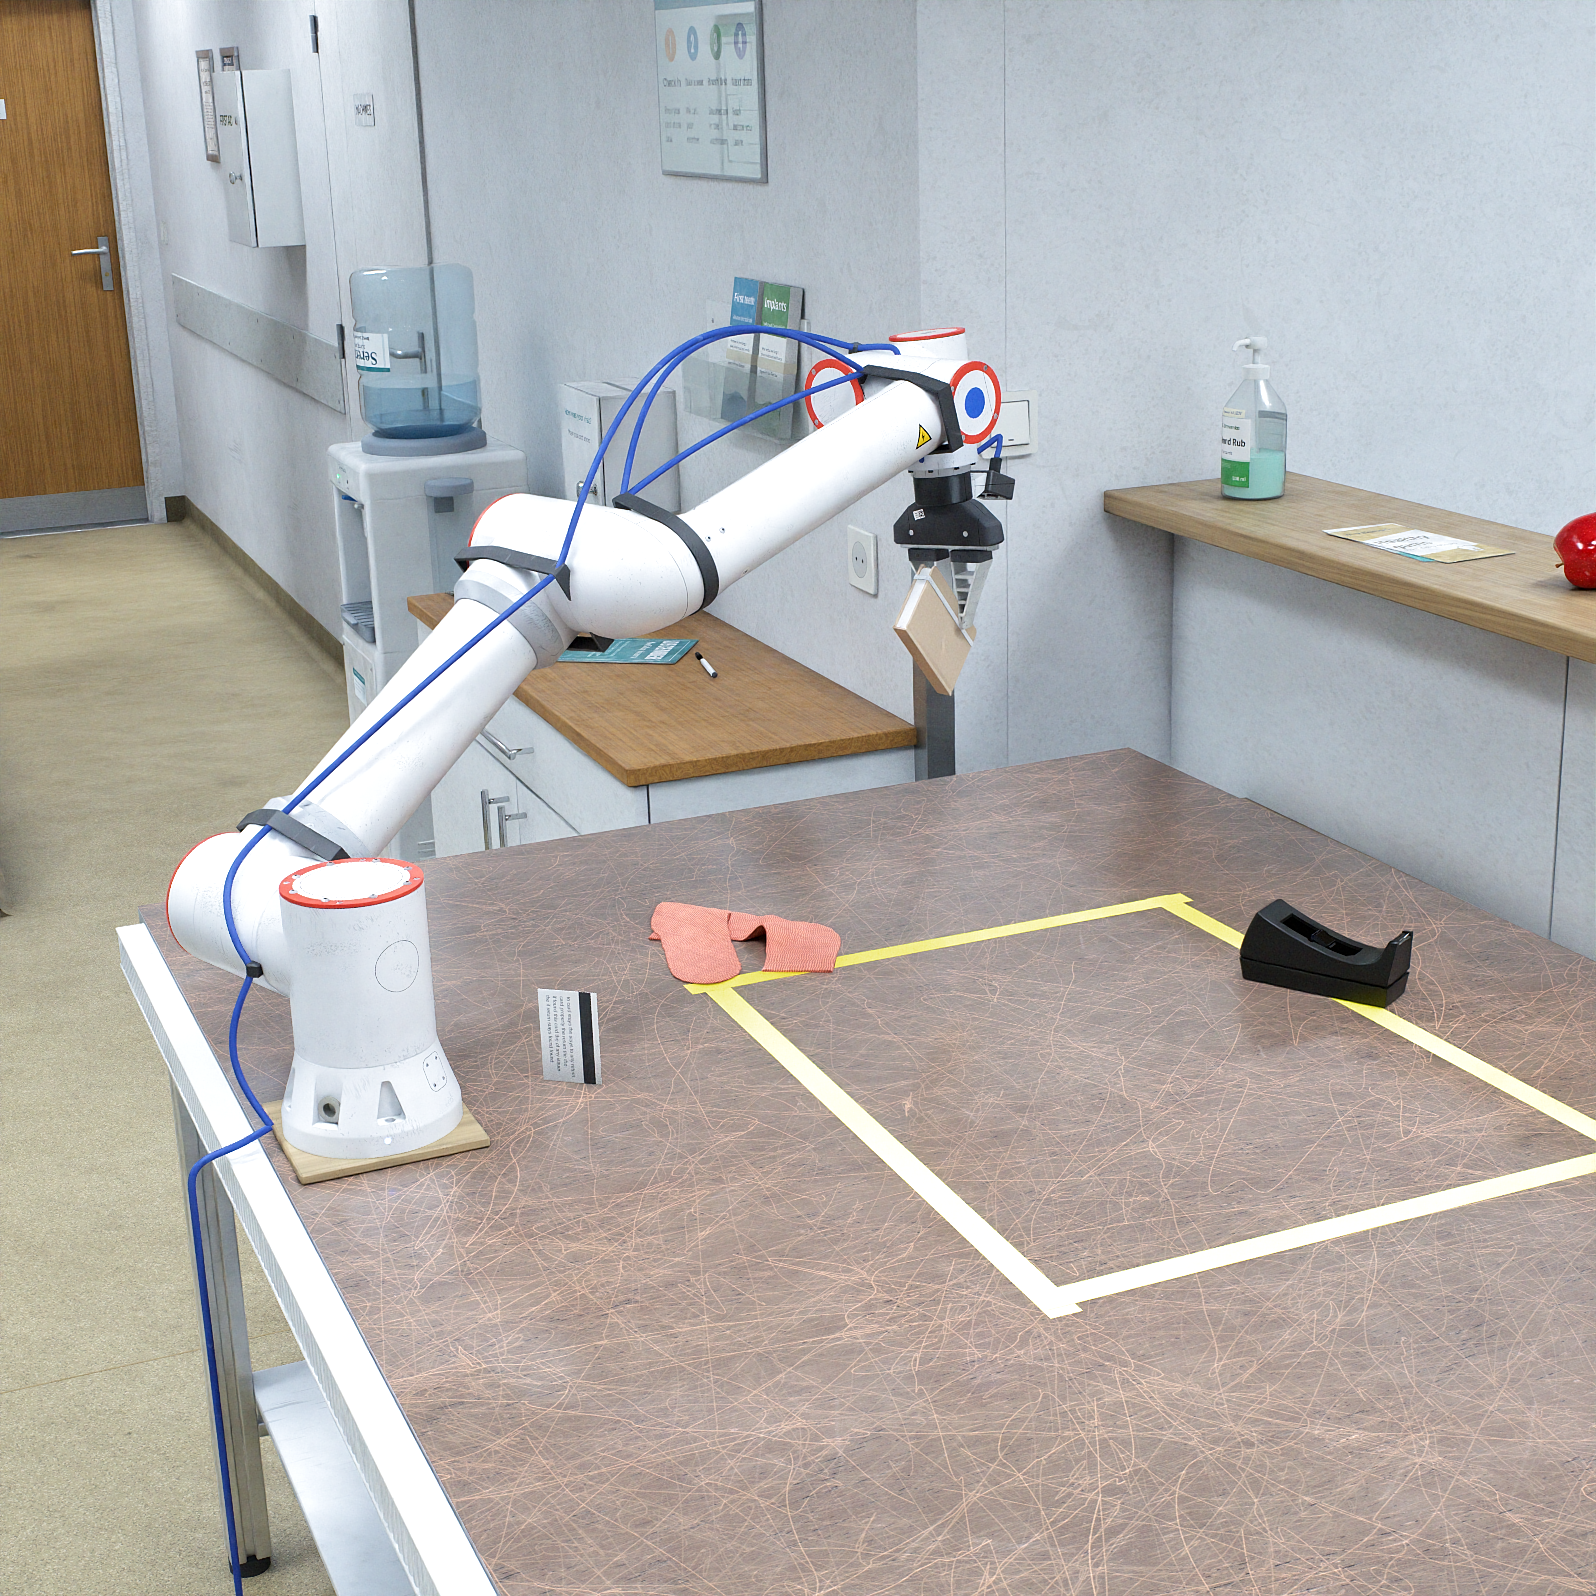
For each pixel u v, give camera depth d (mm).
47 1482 2958
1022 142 2996
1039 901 2480
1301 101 3134
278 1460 2989
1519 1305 1659
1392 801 2848
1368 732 2873
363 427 6103
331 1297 1729
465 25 4741
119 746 6231
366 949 1888
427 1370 1622
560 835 3432
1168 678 3291
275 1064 2134
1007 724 3213
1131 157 3060
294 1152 1936
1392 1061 2062
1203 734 3227
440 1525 1454
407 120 5235
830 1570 1393
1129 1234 1776
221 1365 2673
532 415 4693
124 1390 3161
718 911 2431
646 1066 2103
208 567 8482
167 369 9229
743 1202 1846
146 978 2357
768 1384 1591
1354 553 2720
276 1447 2595
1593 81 3302
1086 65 3002
